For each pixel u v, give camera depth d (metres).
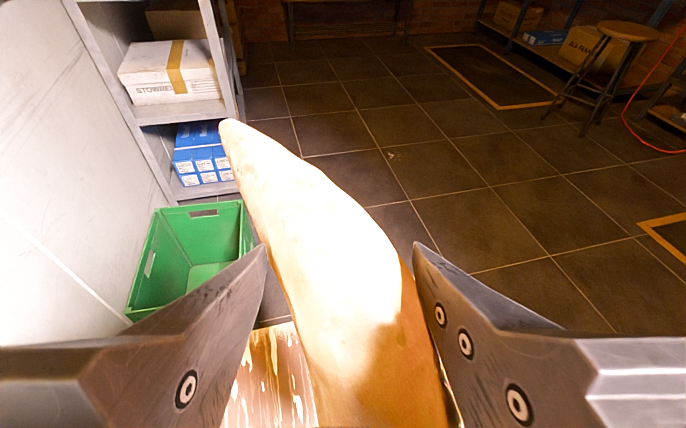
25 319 0.610
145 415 0.060
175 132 1.865
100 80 1.069
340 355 0.104
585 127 2.119
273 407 0.269
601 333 0.062
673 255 1.479
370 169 1.844
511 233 1.538
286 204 0.120
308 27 3.166
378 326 0.104
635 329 1.219
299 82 2.602
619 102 2.555
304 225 0.116
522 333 0.064
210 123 1.623
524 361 0.063
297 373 0.288
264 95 2.425
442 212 1.621
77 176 0.851
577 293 1.320
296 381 0.283
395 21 3.341
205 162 1.435
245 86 2.518
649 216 1.654
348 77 2.702
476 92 2.589
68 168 0.819
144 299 0.922
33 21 0.782
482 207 1.657
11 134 0.653
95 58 0.998
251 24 3.070
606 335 0.057
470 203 1.674
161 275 1.053
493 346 0.073
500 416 0.073
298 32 3.228
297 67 2.809
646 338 0.051
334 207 0.121
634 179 1.866
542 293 1.314
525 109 2.417
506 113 2.363
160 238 1.079
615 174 1.893
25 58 0.732
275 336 0.310
